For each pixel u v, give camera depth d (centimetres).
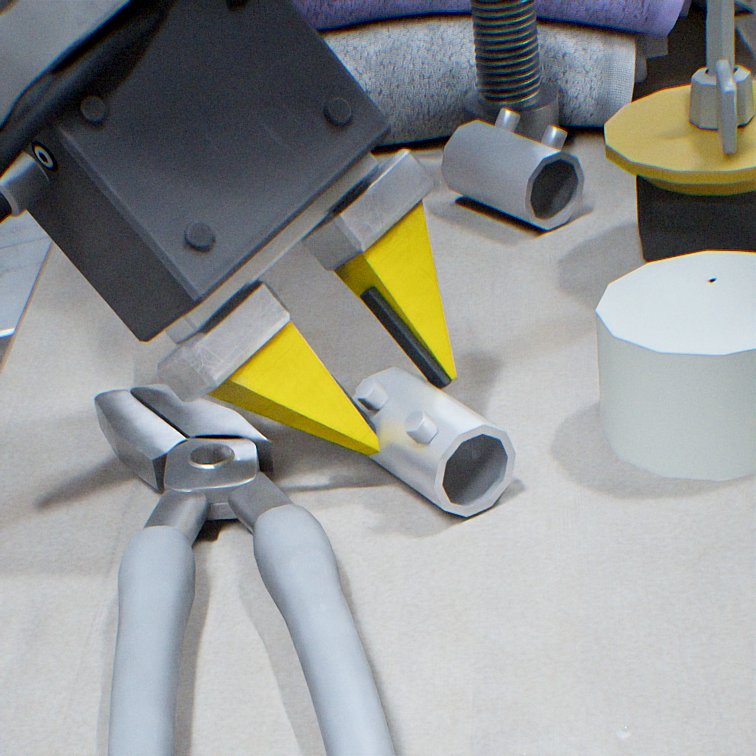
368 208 50.1
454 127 68.3
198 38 47.3
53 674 47.0
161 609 45.9
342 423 50.3
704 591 46.6
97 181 46.4
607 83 66.8
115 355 59.5
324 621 44.7
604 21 67.4
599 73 66.9
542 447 52.5
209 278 47.2
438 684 45.0
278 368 49.4
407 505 51.0
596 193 64.5
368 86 67.4
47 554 51.2
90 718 45.5
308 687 44.0
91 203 47.4
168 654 44.8
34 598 49.6
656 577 47.2
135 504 52.6
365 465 52.8
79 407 57.2
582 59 67.0
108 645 47.7
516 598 47.2
